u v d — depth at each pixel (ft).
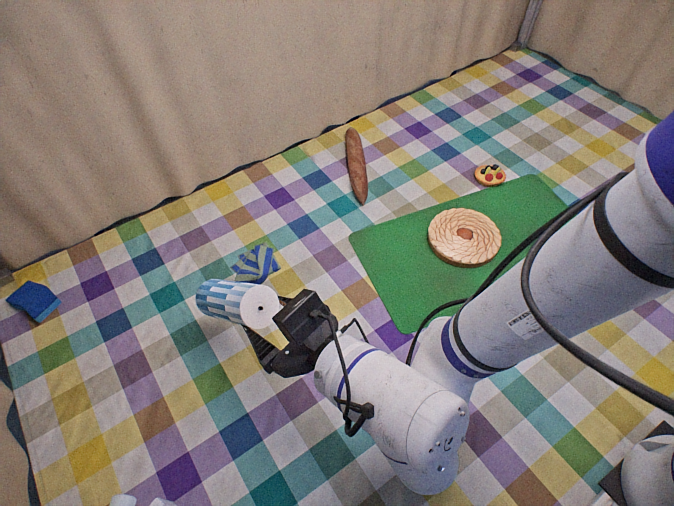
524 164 4.265
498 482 2.647
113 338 3.265
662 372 3.024
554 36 5.213
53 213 3.504
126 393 3.018
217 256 3.692
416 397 1.676
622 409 2.884
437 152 4.398
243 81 3.684
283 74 3.891
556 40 5.212
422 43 4.593
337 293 3.450
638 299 1.252
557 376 3.021
